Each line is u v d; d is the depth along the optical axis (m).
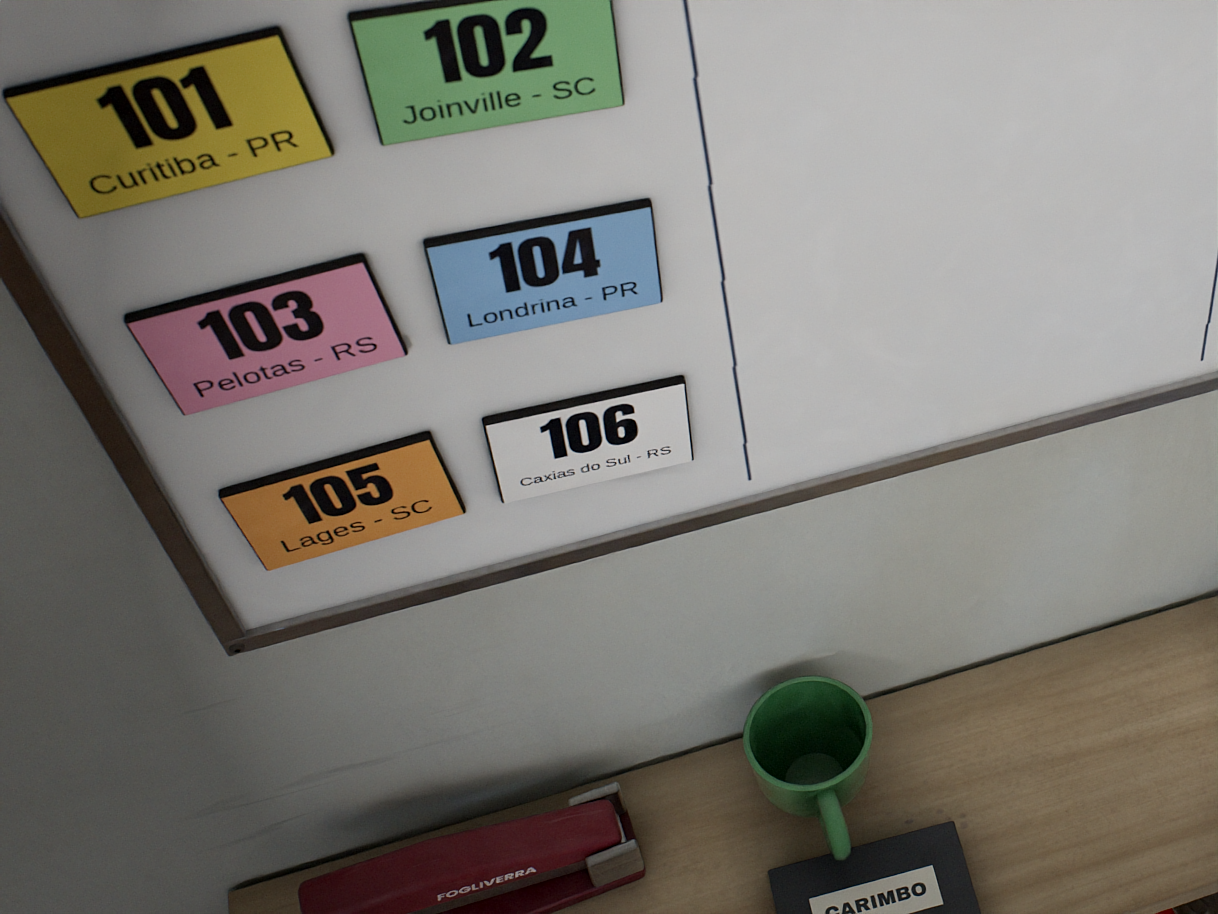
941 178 0.644
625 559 0.764
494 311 0.609
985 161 0.646
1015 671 0.925
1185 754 0.894
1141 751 0.895
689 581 0.792
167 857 0.807
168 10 0.491
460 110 0.544
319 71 0.522
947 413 0.747
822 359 0.694
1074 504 0.855
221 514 0.641
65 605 0.665
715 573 0.794
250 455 0.625
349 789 0.818
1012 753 0.892
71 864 0.785
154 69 0.498
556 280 0.609
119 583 0.667
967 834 0.862
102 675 0.701
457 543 0.698
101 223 0.534
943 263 0.678
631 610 0.792
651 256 0.616
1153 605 0.954
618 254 0.610
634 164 0.589
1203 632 0.943
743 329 0.666
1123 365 0.766
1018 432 0.768
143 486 0.613
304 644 0.731
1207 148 0.683
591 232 0.598
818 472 0.746
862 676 0.903
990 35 0.602
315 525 0.656
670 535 0.736
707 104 0.582
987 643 0.922
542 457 0.672
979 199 0.659
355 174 0.553
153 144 0.515
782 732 0.875
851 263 0.660
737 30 0.564
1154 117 0.660
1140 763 0.890
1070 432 0.810
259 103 0.517
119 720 0.725
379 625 0.738
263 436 0.621
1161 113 0.659
